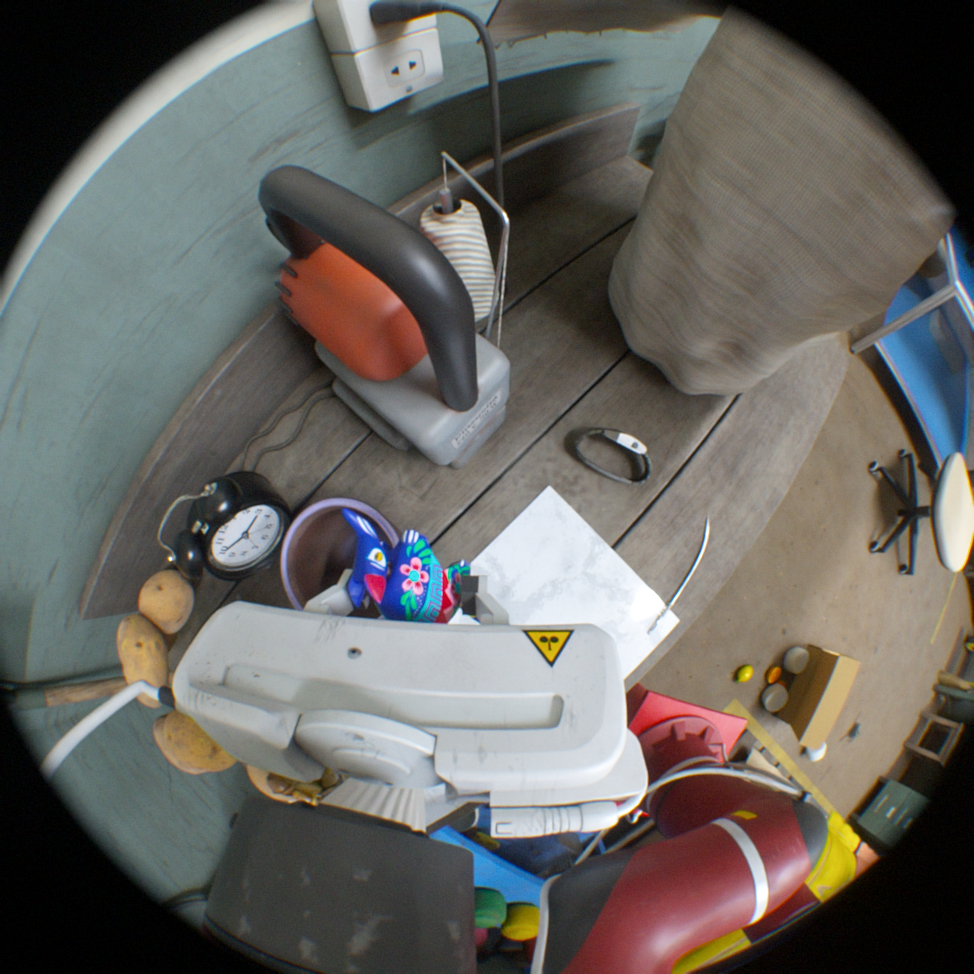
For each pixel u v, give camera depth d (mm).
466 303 138
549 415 396
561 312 411
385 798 211
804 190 103
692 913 115
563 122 323
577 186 441
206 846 356
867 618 1125
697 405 395
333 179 236
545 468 389
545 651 142
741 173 127
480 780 94
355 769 107
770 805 196
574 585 373
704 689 1134
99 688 313
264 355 322
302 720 101
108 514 270
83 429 189
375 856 55
